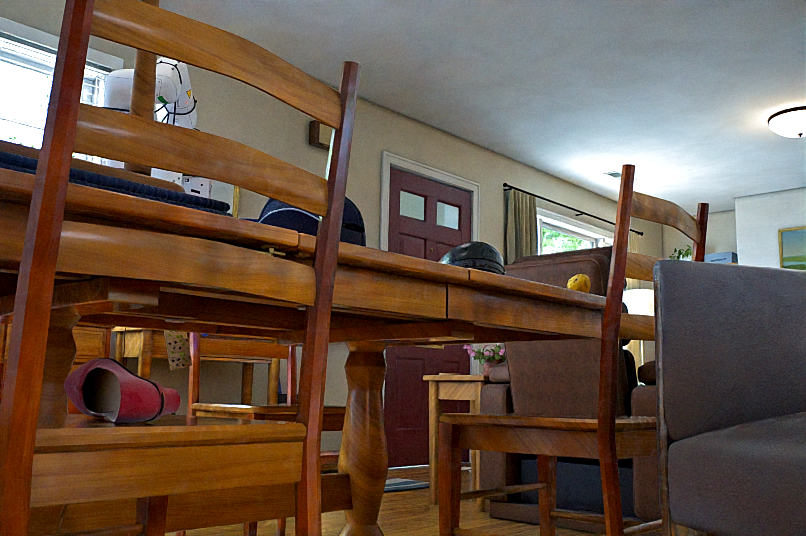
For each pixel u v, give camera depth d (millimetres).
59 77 753
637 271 1528
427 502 3546
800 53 4354
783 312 1241
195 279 867
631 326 1522
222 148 888
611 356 1461
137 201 1065
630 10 3911
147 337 3496
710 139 5820
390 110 5349
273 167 953
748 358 1214
